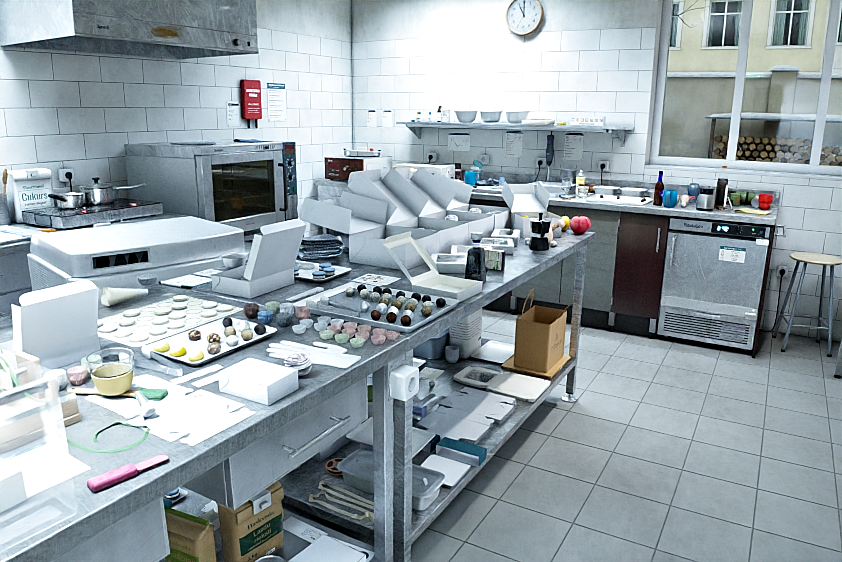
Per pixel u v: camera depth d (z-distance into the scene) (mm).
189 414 1187
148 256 2381
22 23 3007
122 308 1831
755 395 3380
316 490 2088
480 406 2660
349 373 1409
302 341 1584
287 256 2035
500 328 4445
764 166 4384
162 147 3628
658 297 4134
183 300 1901
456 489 2117
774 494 2469
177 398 1253
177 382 1329
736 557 2107
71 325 1392
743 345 3950
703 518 2325
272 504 1720
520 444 2872
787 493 2474
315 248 2479
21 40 3040
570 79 4768
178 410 1202
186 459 1032
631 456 2769
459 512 2370
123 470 970
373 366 1492
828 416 3133
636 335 4322
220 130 4527
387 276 2221
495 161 5229
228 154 3646
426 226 2825
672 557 2115
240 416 1183
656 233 4053
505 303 4801
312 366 1427
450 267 2277
